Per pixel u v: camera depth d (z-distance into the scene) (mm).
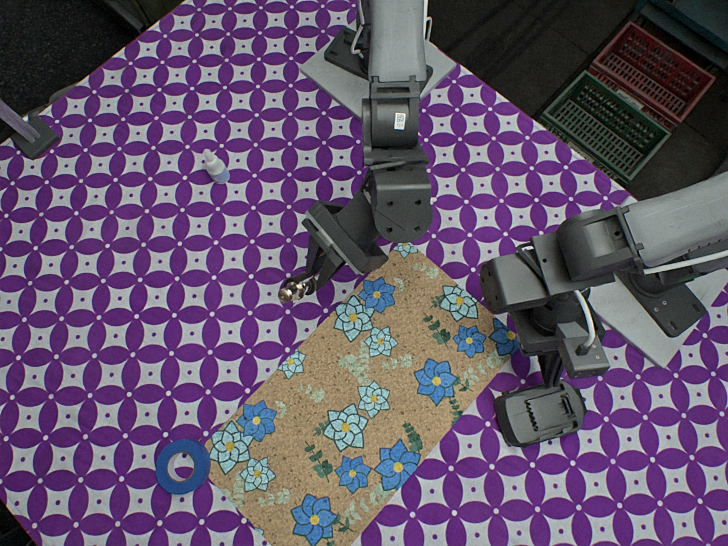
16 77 1945
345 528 671
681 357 742
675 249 435
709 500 685
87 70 1954
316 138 844
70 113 856
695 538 672
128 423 711
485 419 716
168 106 861
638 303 751
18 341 744
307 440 703
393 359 736
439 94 870
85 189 815
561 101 1821
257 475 689
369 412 714
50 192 814
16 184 817
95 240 790
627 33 1869
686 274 611
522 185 821
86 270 776
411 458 697
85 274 774
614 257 458
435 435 706
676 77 1960
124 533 670
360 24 699
